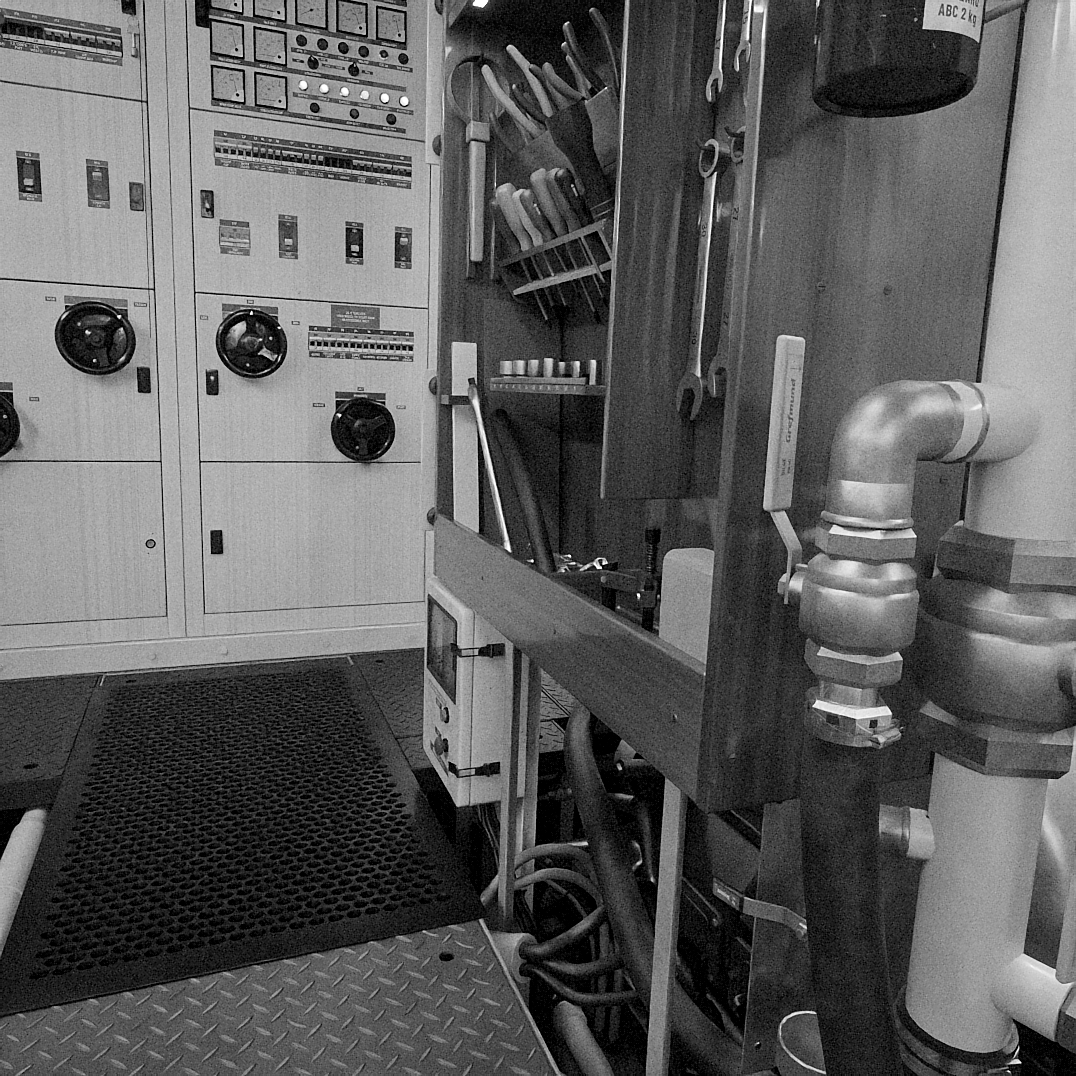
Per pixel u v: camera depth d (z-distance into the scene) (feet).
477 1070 3.148
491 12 4.622
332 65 7.081
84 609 7.108
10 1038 3.212
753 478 2.243
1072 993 1.956
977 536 1.931
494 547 4.124
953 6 1.755
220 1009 3.405
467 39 4.747
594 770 4.518
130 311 6.856
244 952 3.704
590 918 4.203
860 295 2.267
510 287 4.899
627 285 3.606
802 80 2.095
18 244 6.506
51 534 6.924
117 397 6.928
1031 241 1.815
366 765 5.537
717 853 5.459
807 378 2.251
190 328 7.035
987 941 2.034
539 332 5.158
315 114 7.101
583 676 3.142
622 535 4.545
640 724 2.728
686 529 3.929
